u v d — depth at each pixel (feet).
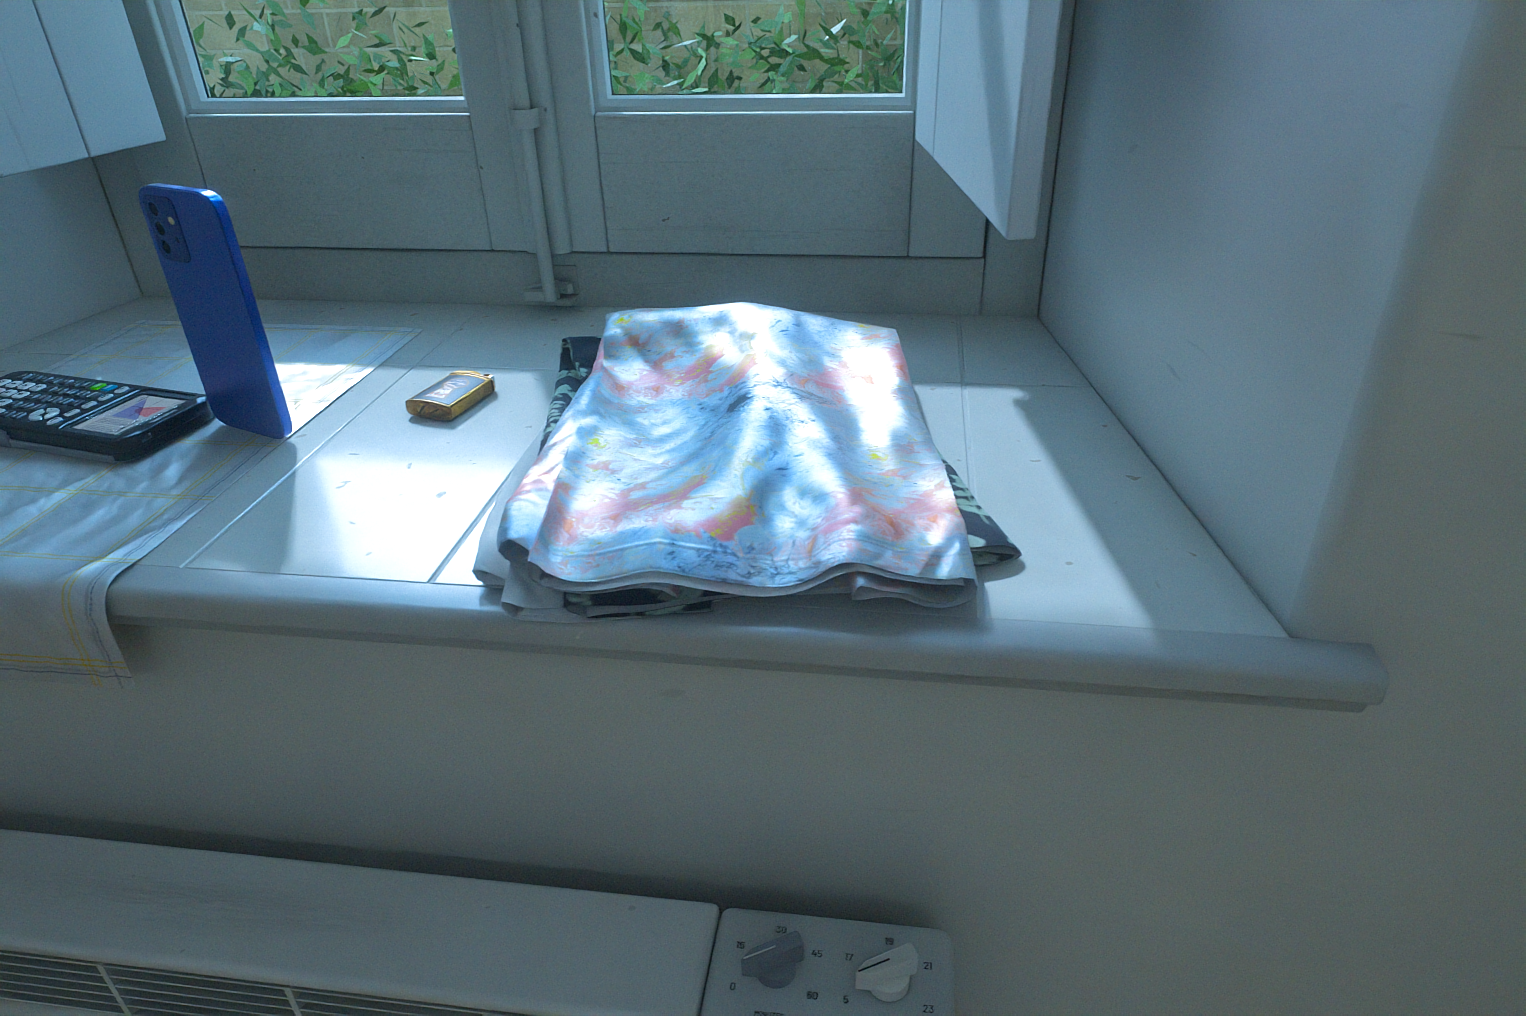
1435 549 1.403
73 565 1.762
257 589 1.699
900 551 1.594
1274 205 1.532
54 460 2.136
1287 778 1.654
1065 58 2.433
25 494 2.008
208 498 1.975
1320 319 1.422
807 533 1.650
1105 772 1.703
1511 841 1.656
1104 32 2.203
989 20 1.706
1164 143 1.917
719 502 1.677
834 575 1.549
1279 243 1.522
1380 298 1.286
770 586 1.583
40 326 2.854
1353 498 1.388
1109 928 1.905
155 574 1.748
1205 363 1.782
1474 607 1.441
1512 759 1.570
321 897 1.912
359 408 2.344
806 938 1.808
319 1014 1.857
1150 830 1.758
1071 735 1.672
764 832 1.903
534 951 1.799
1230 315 1.684
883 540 1.603
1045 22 1.490
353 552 1.791
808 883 1.961
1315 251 1.428
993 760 1.725
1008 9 1.587
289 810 2.074
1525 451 1.312
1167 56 1.889
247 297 2.011
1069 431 2.142
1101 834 1.780
